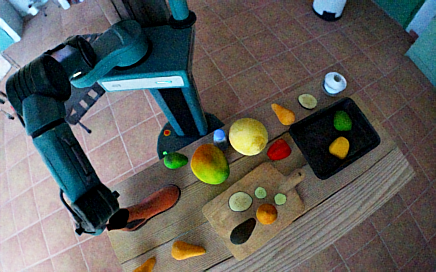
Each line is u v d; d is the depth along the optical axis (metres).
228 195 0.824
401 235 1.426
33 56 2.507
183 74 0.603
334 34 2.158
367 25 2.187
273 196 0.808
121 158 1.859
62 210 1.732
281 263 0.736
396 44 2.069
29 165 1.920
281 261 0.739
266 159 0.878
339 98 0.945
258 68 2.062
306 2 2.365
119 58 0.573
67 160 0.308
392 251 1.394
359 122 0.883
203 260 0.764
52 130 0.293
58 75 0.325
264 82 2.002
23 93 0.284
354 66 1.996
